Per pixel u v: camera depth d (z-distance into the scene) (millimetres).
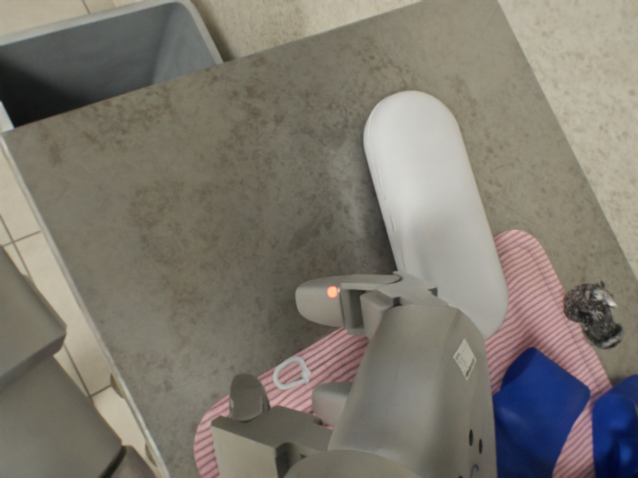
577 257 415
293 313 325
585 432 383
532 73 434
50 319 129
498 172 403
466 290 319
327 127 357
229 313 312
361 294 275
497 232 392
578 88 411
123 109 311
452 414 167
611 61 383
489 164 401
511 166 408
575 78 410
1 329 115
